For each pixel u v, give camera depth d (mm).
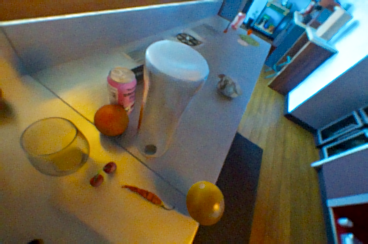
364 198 1209
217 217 266
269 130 2018
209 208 261
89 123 364
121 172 318
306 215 1397
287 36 2988
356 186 1308
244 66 850
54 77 416
